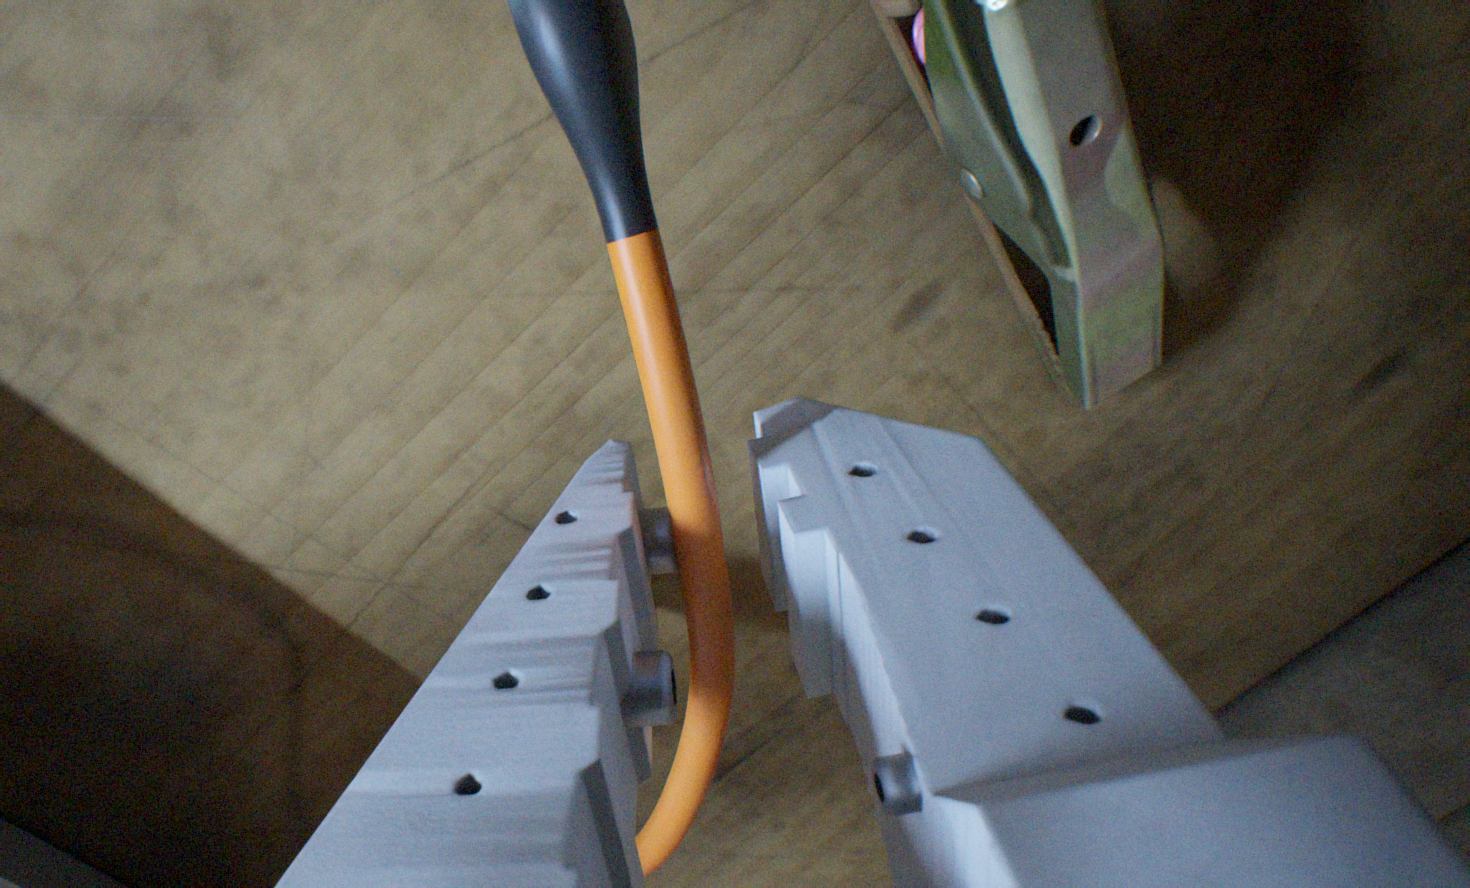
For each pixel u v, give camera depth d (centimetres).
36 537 19.8
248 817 23.6
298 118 16.7
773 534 10.6
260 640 21.4
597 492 10.5
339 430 19.4
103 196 17.0
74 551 20.0
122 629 20.9
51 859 22.8
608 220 9.4
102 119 16.4
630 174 9.2
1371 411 21.7
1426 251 20.1
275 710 22.3
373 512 20.3
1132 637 7.6
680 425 9.7
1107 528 22.4
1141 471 21.8
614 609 9.2
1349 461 22.3
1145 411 21.1
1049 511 22.0
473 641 9.3
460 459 19.9
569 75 8.9
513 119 17.1
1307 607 24.1
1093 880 5.3
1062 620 7.8
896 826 8.5
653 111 17.3
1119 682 7.3
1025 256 19.0
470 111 17.0
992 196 16.8
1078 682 7.4
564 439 20.0
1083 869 5.4
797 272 18.9
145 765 22.6
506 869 7.4
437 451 19.8
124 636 21.0
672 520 10.3
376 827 8.0
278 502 20.0
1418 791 22.9
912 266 19.1
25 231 17.1
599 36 8.8
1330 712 24.8
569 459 20.2
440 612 21.6
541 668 8.9
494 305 18.6
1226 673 24.8
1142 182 15.6
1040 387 20.6
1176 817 5.5
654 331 9.5
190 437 19.1
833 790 25.3
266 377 18.7
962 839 6.2
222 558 20.4
